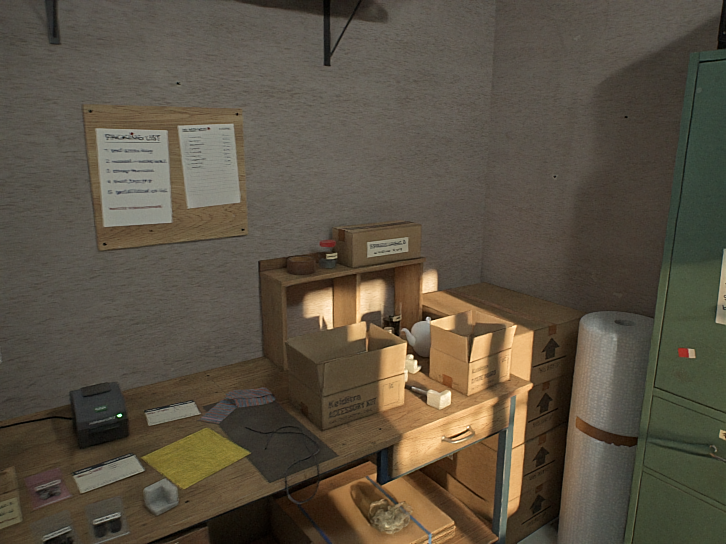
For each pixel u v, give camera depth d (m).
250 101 1.992
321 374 1.884
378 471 1.694
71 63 1.650
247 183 2.047
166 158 1.851
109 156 1.749
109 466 1.477
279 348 2.083
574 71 2.305
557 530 2.464
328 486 2.436
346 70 2.195
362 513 2.154
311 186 2.206
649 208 2.125
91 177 1.731
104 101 1.720
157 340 1.965
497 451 2.073
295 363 1.737
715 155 1.473
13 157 1.612
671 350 1.640
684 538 1.684
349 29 2.167
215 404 1.818
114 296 1.851
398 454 1.679
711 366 1.553
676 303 1.609
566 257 2.457
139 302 1.903
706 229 1.516
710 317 1.538
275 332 2.094
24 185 1.641
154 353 1.968
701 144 1.498
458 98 2.567
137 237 1.847
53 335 1.766
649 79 2.060
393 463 1.674
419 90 2.426
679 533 1.695
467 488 2.390
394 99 2.358
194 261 1.988
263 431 1.654
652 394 1.706
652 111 2.067
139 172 1.810
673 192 1.574
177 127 1.852
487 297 2.594
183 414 1.751
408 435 1.658
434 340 1.963
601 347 1.969
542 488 2.421
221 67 1.908
